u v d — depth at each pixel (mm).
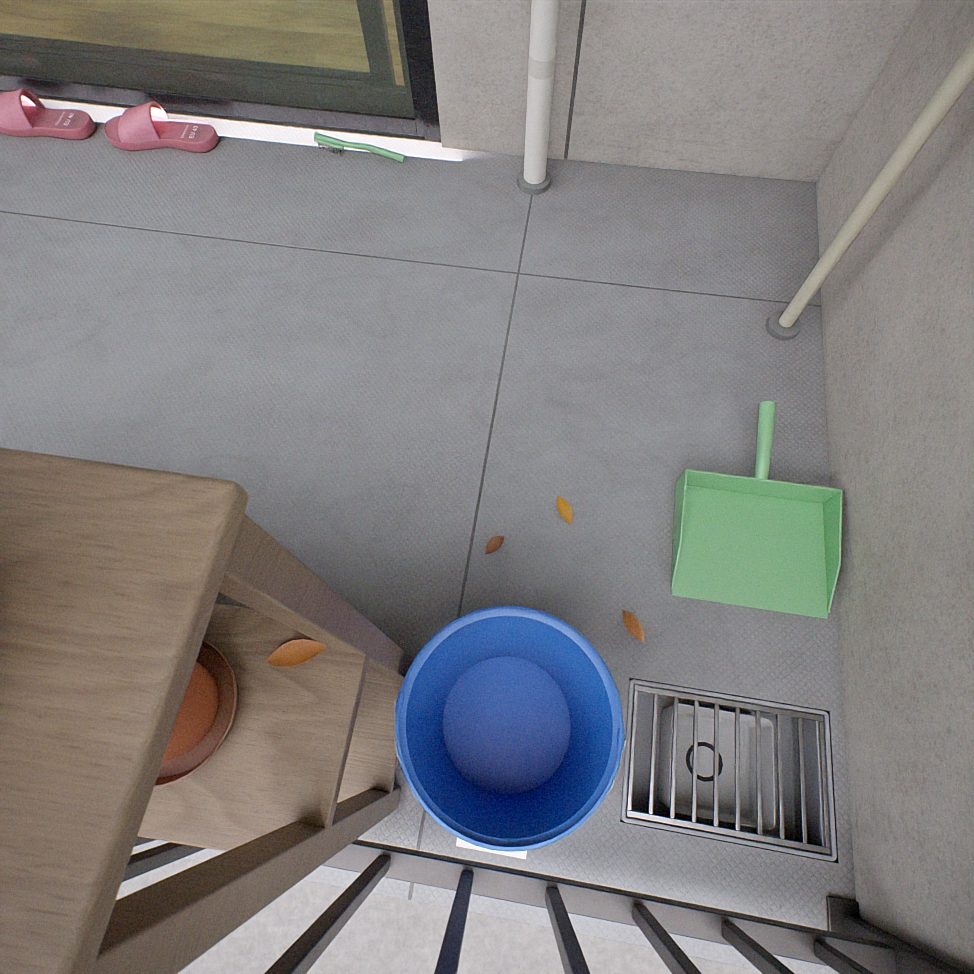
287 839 446
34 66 1417
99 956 224
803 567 1008
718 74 1152
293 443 1115
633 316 1206
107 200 1343
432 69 1241
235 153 1390
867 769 852
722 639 972
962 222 816
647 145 1304
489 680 949
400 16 1184
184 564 246
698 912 738
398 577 1018
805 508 1046
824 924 832
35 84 1437
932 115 778
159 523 253
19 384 1172
